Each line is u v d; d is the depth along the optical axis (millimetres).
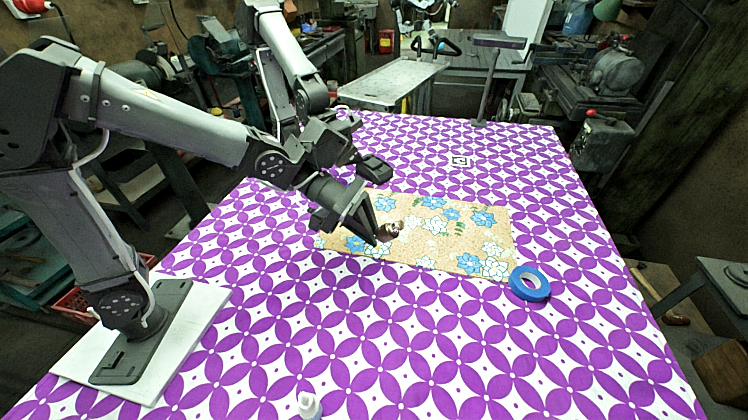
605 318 508
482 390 427
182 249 652
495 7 4571
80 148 1536
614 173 1521
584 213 718
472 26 5298
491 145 990
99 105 281
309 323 512
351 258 623
